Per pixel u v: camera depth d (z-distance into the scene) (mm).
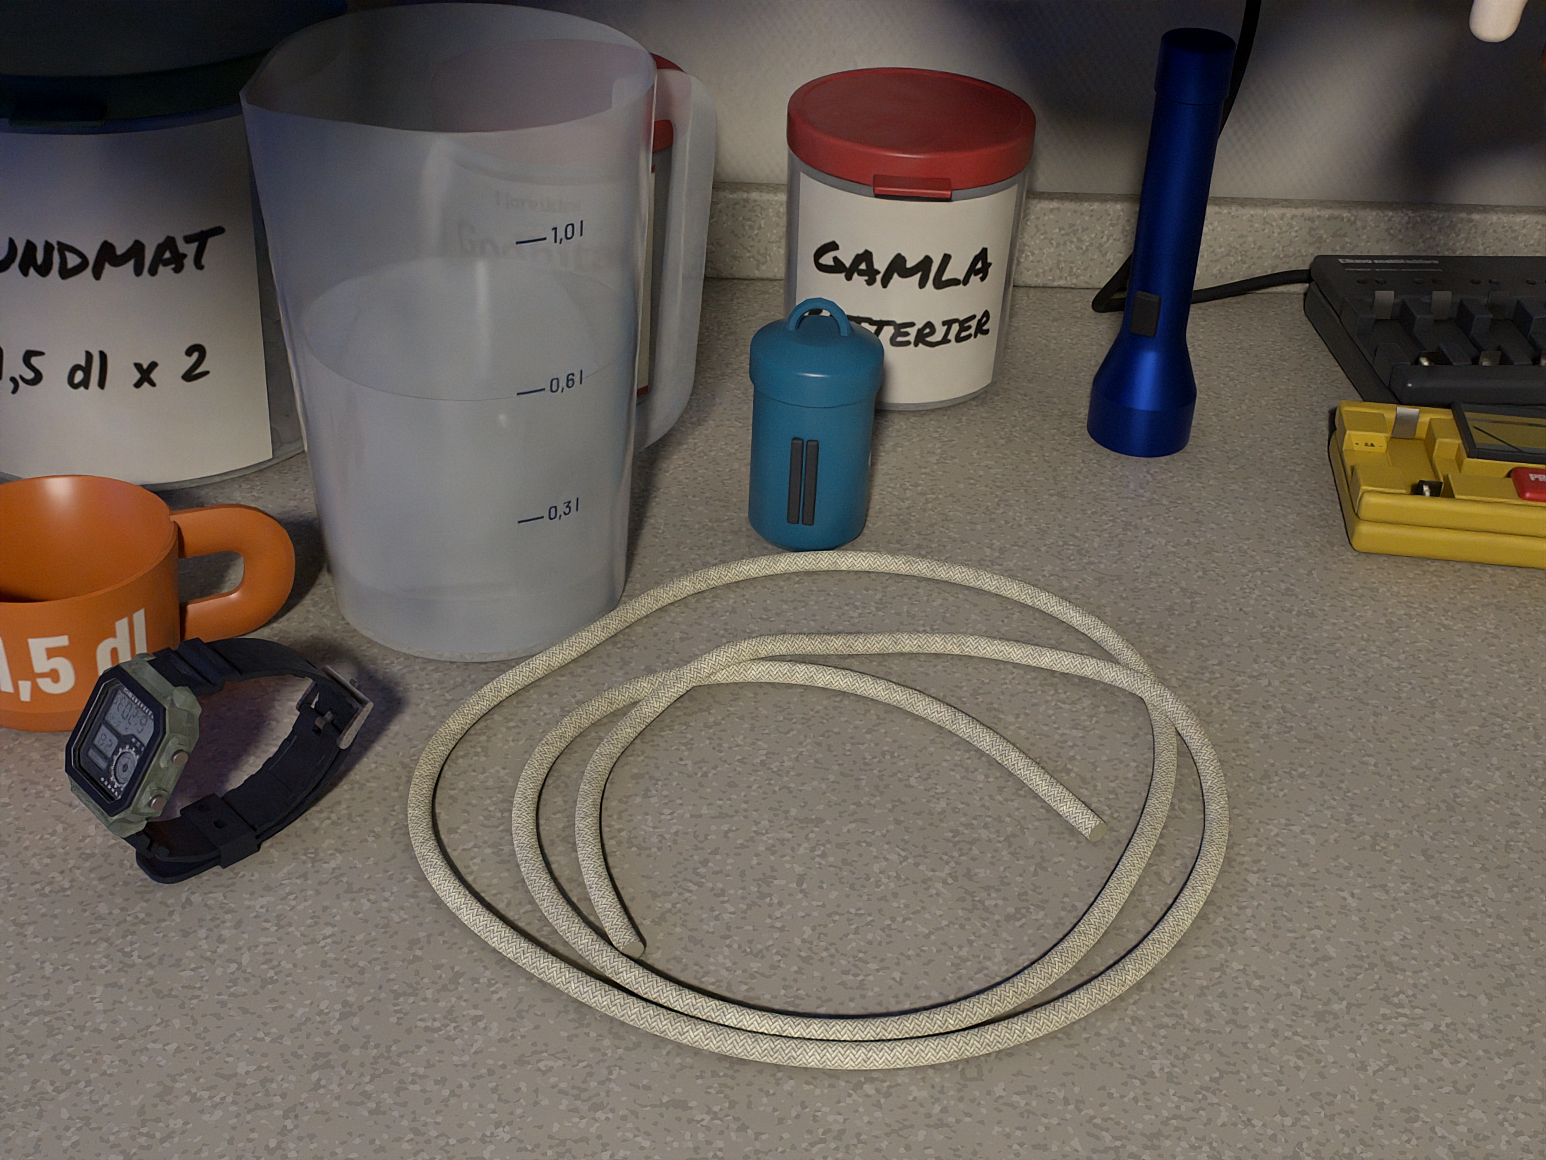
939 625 691
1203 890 576
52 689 611
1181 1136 509
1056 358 860
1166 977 555
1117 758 635
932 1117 511
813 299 693
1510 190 914
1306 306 898
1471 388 796
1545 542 729
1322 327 879
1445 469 759
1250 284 906
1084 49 875
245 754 618
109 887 567
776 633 683
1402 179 910
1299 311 908
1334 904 583
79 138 665
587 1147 498
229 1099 506
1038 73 880
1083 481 775
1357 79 885
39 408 718
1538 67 885
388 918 562
